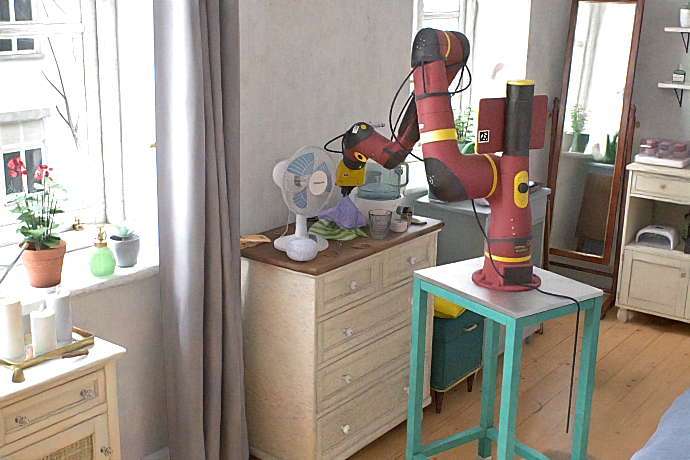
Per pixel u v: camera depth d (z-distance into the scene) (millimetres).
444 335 3599
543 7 4765
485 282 2729
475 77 4908
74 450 2356
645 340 4550
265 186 3236
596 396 3919
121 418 2958
